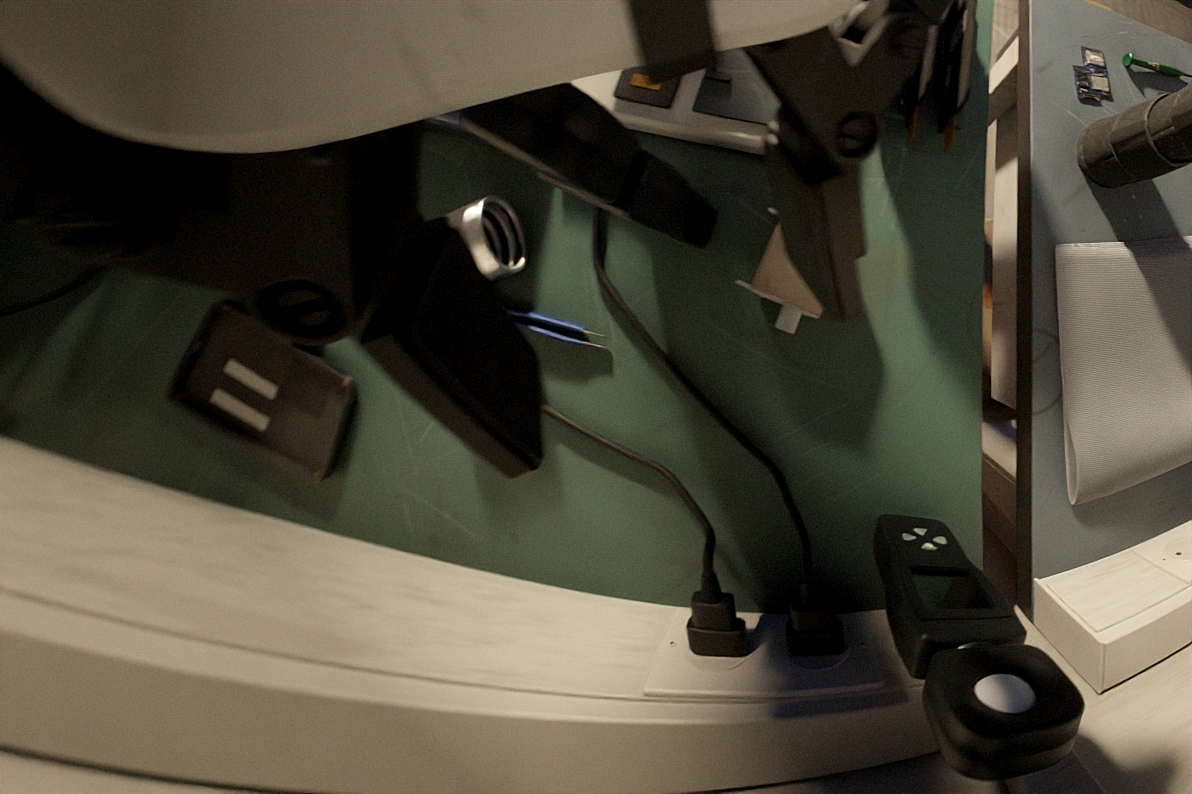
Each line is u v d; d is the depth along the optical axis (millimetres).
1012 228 525
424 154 113
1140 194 392
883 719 79
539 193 163
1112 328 317
